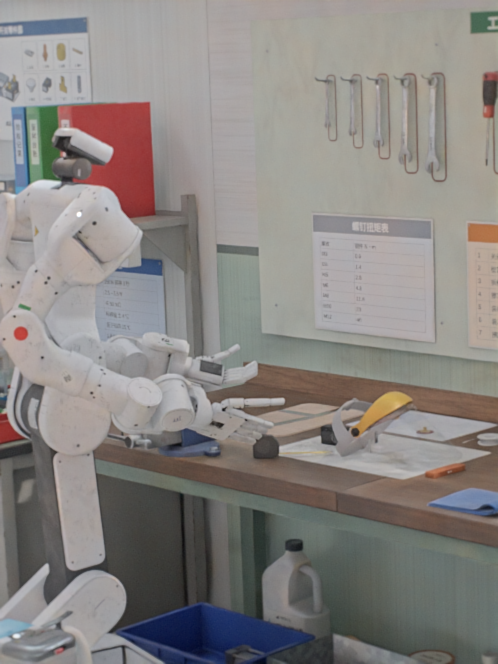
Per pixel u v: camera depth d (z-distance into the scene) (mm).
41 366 3478
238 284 4662
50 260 3469
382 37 4129
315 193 4360
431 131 4028
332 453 3817
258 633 4329
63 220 3488
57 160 3739
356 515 3456
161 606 4831
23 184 4747
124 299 5008
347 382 4394
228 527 4830
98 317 5107
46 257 3478
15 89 5241
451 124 4016
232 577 4848
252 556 4661
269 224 4494
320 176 4339
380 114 4168
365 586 4477
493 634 4188
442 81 4017
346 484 3542
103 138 4639
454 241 4058
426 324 4151
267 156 4464
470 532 3248
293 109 4374
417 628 4366
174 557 4849
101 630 3779
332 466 3701
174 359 4159
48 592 3839
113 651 4029
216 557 4883
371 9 4189
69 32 5018
